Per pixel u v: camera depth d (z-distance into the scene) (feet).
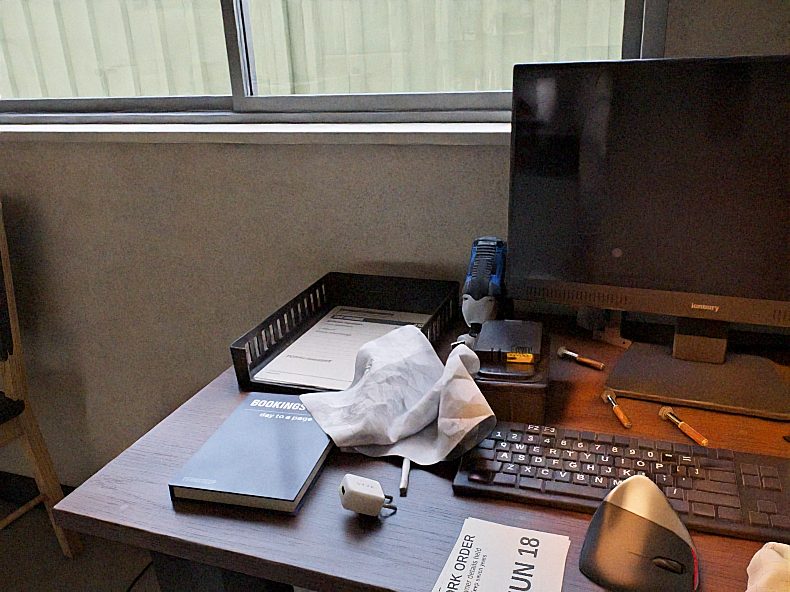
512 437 2.734
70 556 5.833
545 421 2.877
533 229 3.277
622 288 3.184
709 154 2.897
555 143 3.135
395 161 4.086
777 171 2.814
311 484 2.622
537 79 3.094
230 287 4.837
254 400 3.119
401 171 4.094
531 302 4.092
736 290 2.991
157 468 2.786
